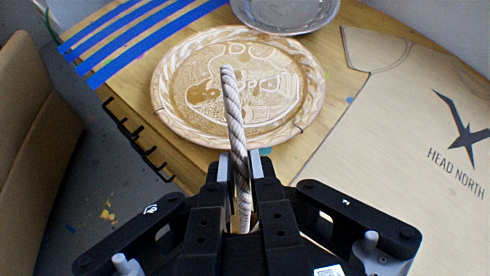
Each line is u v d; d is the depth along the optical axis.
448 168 0.369
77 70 0.490
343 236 0.092
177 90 0.429
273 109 0.408
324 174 0.368
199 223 0.085
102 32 0.559
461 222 0.320
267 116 0.401
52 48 1.943
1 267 0.731
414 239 0.071
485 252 0.290
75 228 1.155
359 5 0.626
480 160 0.376
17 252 0.839
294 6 0.529
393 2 0.590
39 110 0.985
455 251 0.297
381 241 0.077
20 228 0.873
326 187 0.107
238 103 0.150
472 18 0.453
